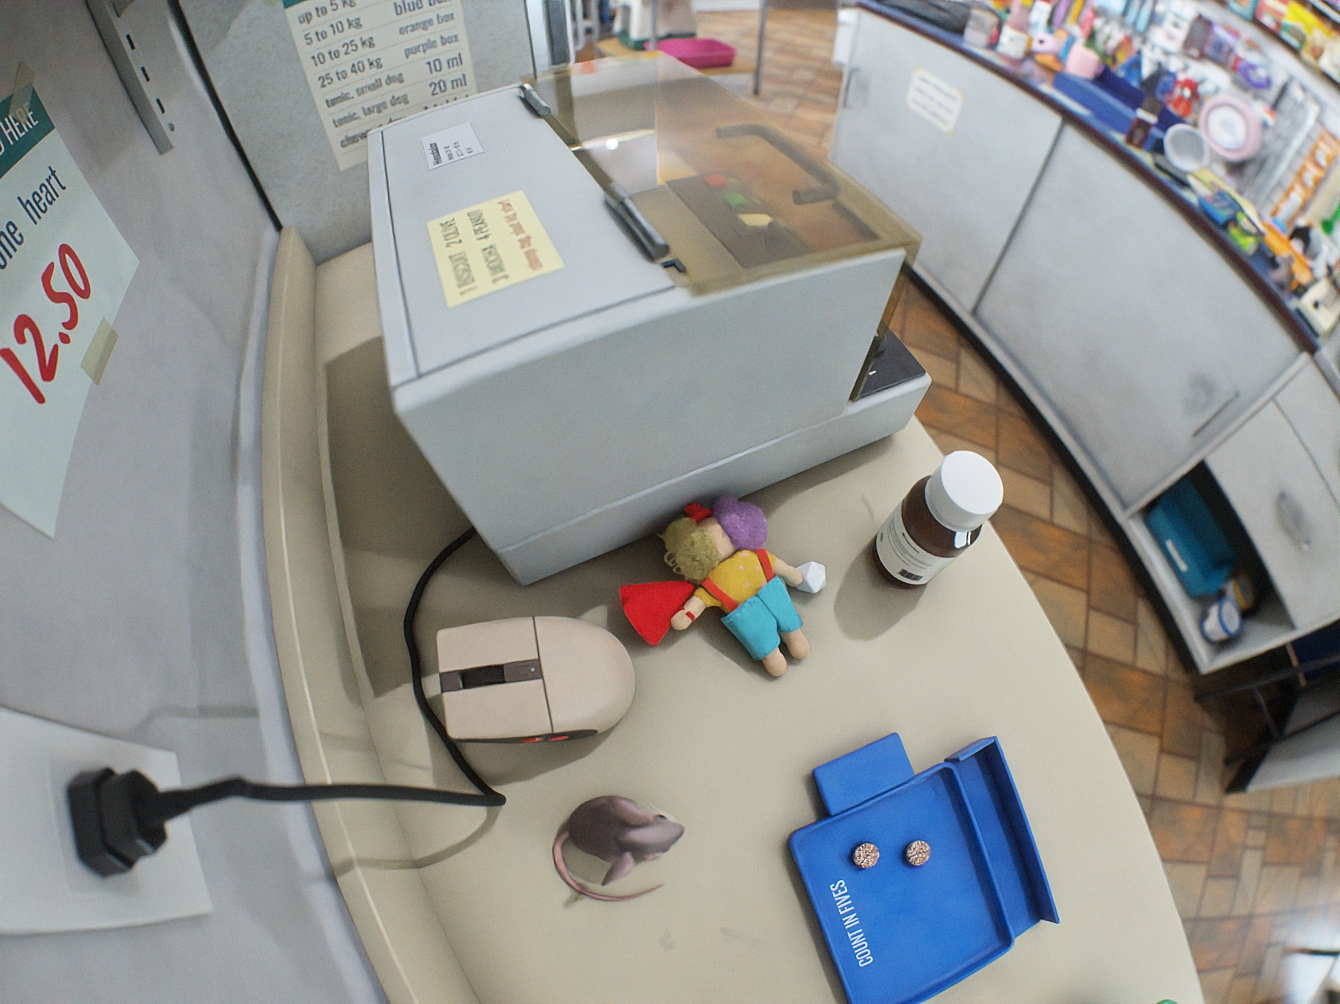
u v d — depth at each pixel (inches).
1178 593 44.24
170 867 4.68
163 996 3.15
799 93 104.35
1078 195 39.03
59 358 5.55
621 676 11.35
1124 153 31.10
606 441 10.03
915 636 13.67
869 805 11.62
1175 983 7.74
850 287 9.01
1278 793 35.68
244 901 6.01
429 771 12.10
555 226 8.84
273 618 11.00
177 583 8.26
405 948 8.29
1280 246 25.01
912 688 13.05
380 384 17.59
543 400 8.33
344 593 14.18
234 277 14.23
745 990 9.69
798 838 11.34
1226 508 49.02
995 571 14.45
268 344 15.14
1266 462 29.39
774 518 15.24
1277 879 29.99
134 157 7.90
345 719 11.43
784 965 9.97
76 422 5.96
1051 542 53.07
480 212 9.15
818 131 93.86
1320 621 25.40
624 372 8.61
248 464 12.97
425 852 11.14
